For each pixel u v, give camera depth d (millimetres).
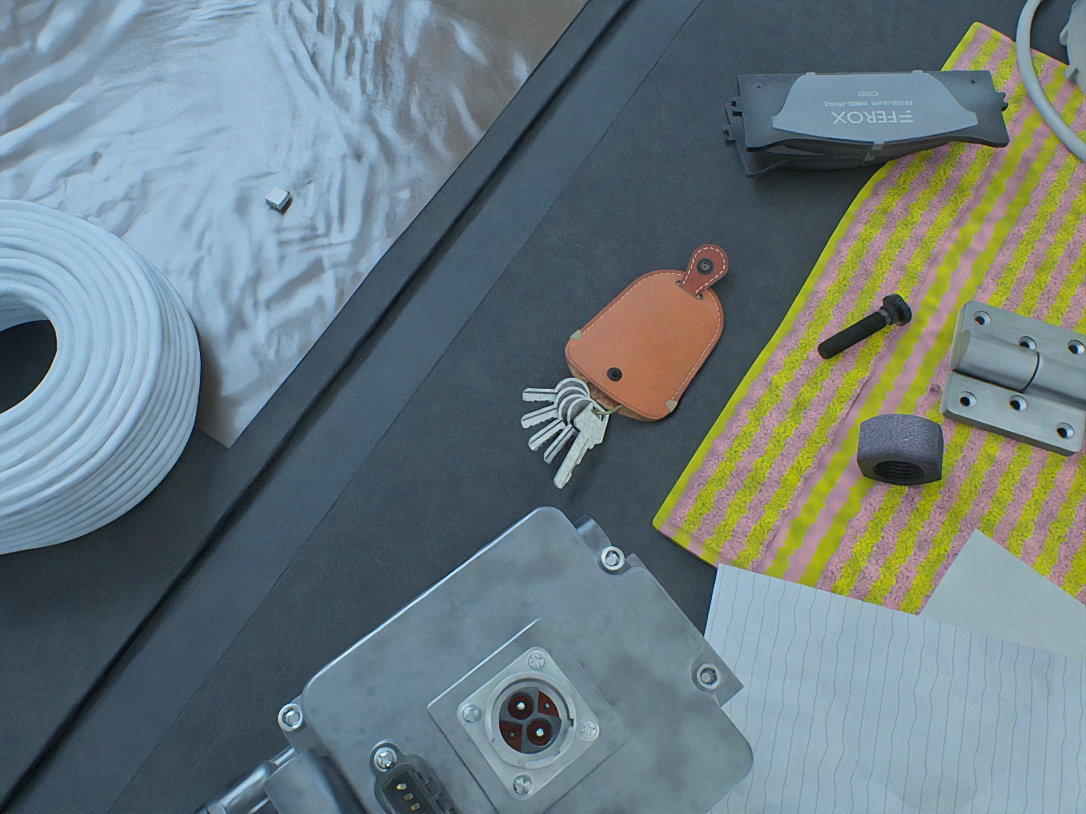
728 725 282
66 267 424
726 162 528
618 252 503
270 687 409
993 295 493
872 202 515
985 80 509
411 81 545
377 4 568
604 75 562
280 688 409
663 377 467
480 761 273
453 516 442
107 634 417
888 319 472
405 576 430
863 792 396
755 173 506
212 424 457
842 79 510
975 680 412
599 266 499
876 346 479
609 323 480
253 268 493
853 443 458
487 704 266
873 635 419
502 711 265
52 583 425
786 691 412
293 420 460
